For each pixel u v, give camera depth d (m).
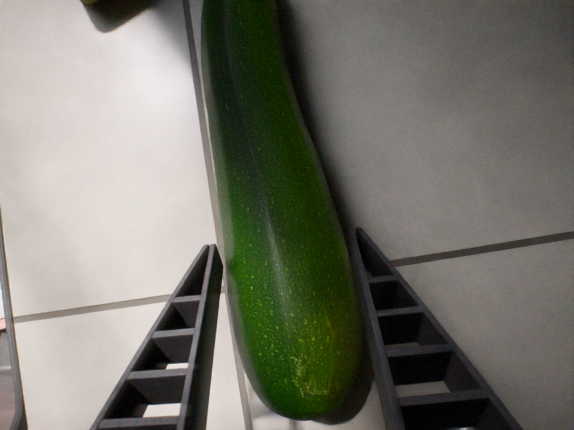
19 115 0.195
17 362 0.191
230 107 0.147
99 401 0.184
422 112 0.179
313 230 0.135
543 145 0.174
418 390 0.173
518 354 0.170
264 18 0.154
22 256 0.191
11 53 0.197
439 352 0.095
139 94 0.190
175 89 0.189
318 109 0.183
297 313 0.126
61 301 0.188
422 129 0.178
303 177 0.141
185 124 0.187
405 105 0.179
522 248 0.172
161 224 0.186
